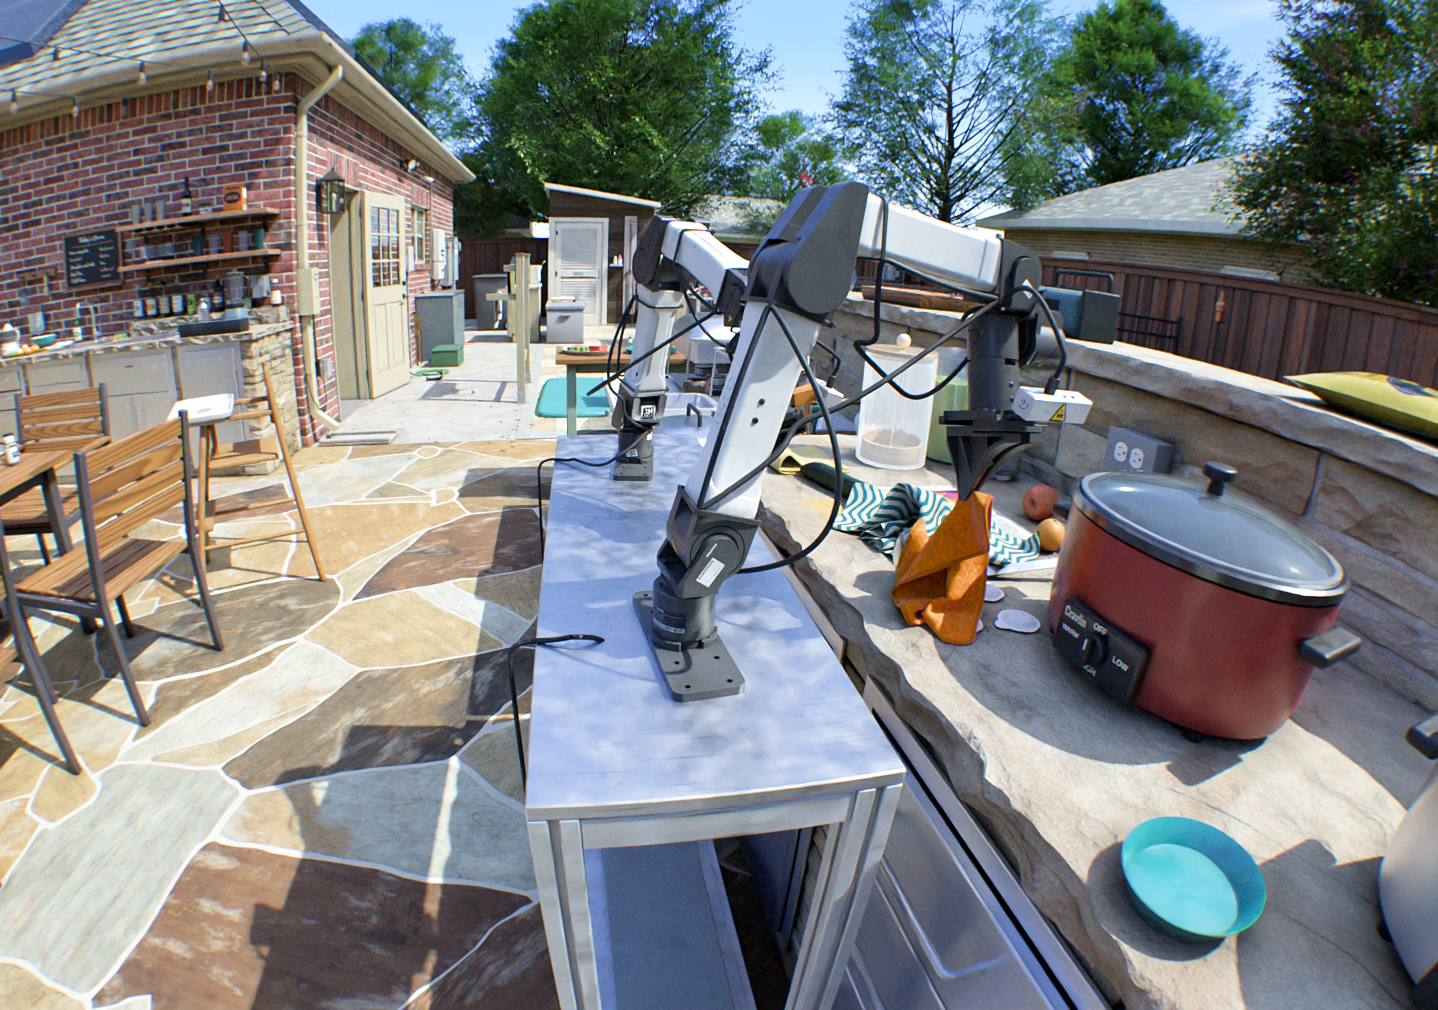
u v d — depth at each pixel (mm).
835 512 543
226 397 2561
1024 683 640
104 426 2347
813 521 1054
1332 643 440
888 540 950
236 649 2101
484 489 3836
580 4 12186
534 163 13242
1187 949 325
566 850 478
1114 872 400
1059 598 689
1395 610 578
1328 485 682
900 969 652
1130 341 6940
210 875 1208
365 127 5431
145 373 3483
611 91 13122
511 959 1168
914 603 752
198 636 2142
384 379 6347
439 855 1408
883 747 535
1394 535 581
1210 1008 279
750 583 818
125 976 894
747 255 15352
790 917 1101
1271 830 410
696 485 631
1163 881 379
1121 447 1029
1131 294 6830
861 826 524
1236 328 5428
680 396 2575
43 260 3541
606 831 479
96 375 3391
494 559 2967
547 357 8842
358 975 1067
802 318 573
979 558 754
